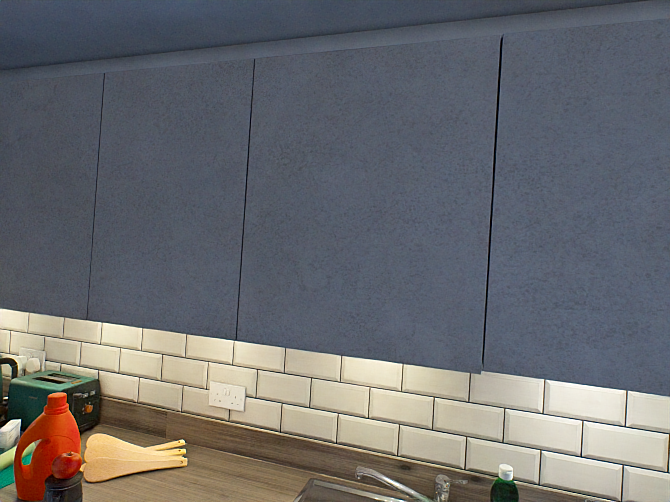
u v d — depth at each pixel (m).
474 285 0.907
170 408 1.587
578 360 0.842
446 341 0.921
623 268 0.824
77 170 1.261
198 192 1.128
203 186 1.124
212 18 1.391
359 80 1.002
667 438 1.113
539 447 1.204
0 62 1.847
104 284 1.215
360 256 0.986
